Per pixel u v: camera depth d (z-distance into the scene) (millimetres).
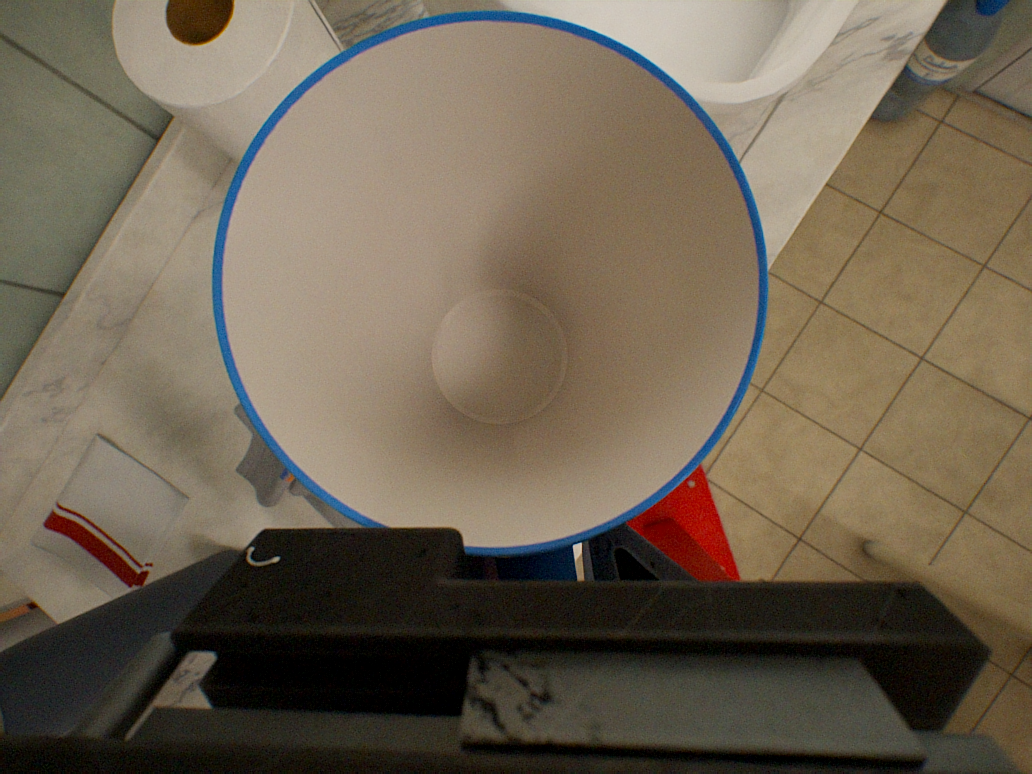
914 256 1208
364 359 107
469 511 73
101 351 476
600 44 67
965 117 1209
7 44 310
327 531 58
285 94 241
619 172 86
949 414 1177
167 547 467
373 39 65
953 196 1203
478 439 134
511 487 86
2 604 570
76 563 471
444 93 78
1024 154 1185
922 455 1180
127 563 465
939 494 1170
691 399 73
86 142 380
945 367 1184
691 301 81
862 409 1205
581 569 1280
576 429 115
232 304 64
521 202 112
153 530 461
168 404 476
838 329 1224
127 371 484
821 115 403
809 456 1216
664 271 90
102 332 465
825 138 402
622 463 76
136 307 482
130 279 459
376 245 103
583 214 106
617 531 89
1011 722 1123
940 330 1191
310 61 243
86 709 284
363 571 51
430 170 95
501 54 72
